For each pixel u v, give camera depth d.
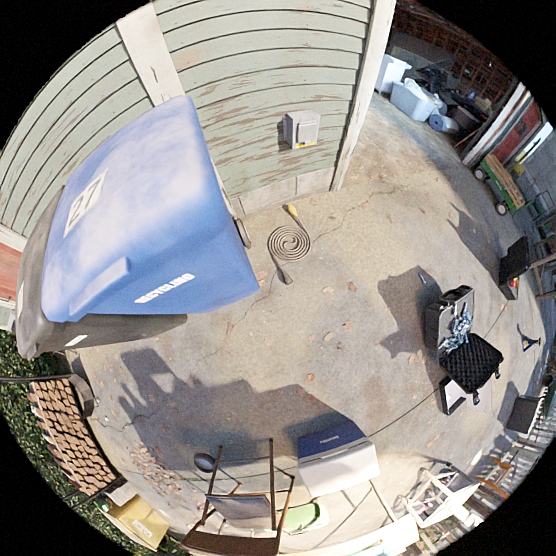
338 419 0.921
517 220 1.280
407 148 1.440
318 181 1.127
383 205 1.243
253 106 0.496
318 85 0.461
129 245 0.175
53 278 0.149
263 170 0.879
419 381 0.945
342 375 0.988
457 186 1.334
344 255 1.154
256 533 0.572
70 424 0.537
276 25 0.163
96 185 0.175
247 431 0.914
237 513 0.394
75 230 0.157
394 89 1.474
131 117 0.302
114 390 0.947
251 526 0.358
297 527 0.481
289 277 1.084
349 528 0.555
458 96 1.147
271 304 1.095
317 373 0.997
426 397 0.910
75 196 0.179
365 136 1.459
